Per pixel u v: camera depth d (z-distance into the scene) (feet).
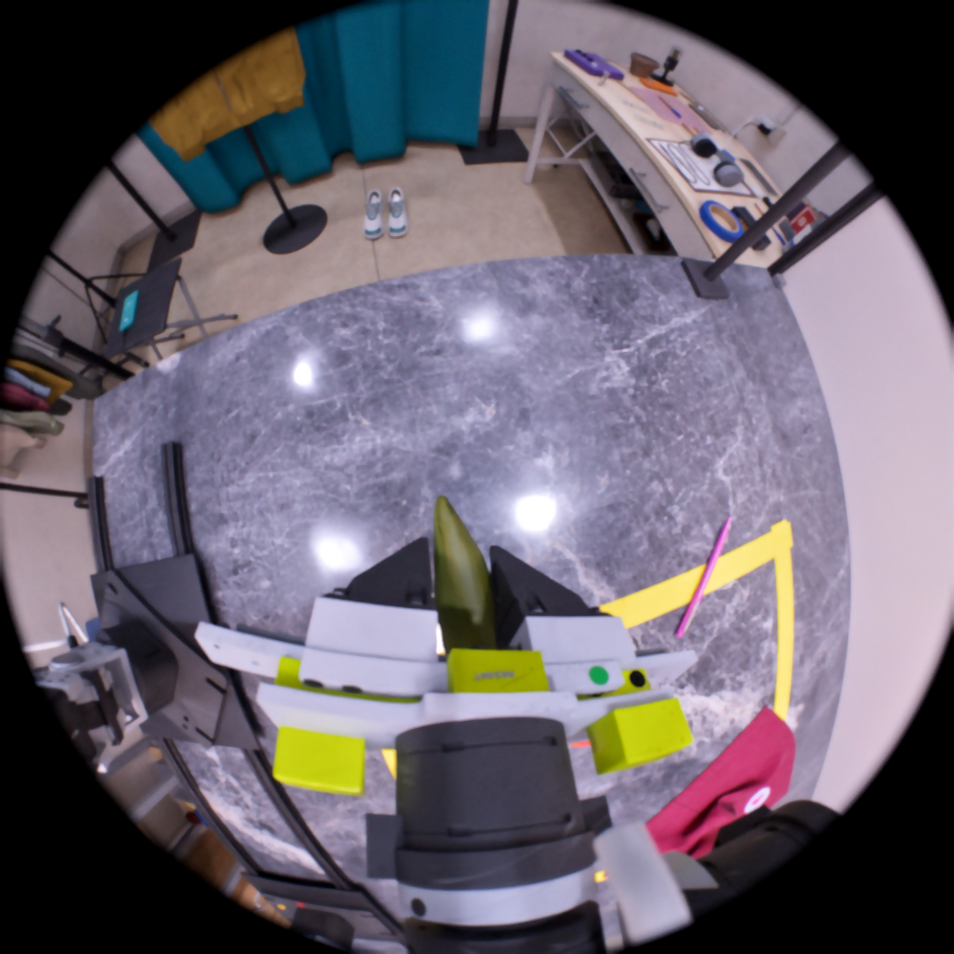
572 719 0.327
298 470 1.109
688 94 2.231
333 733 0.313
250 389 1.118
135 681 0.667
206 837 2.509
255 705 1.007
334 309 1.169
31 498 2.067
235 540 1.066
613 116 2.089
